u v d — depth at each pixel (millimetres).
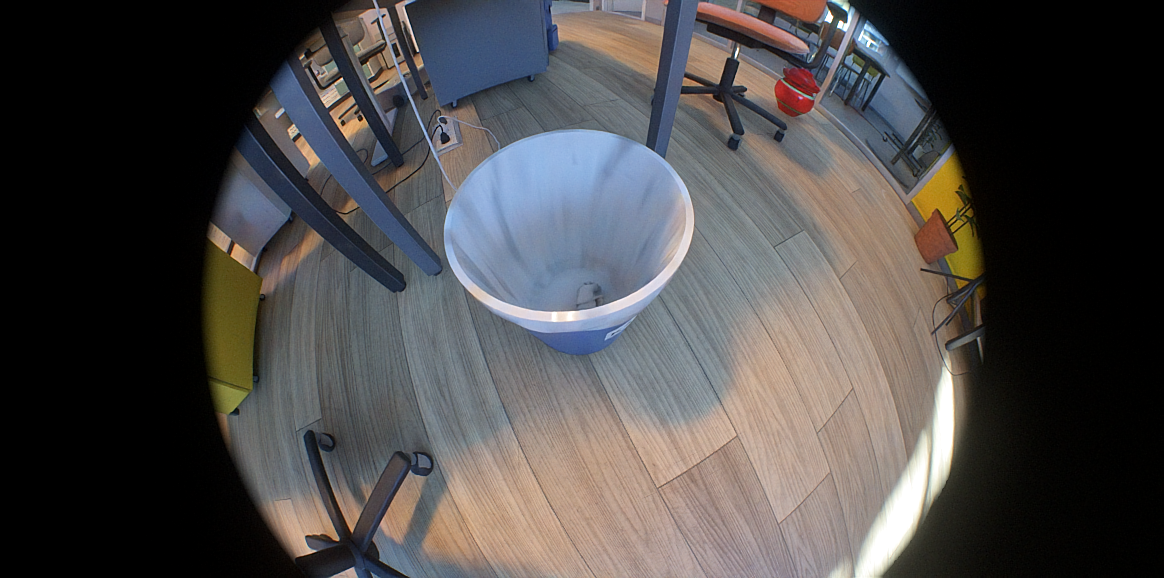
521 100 885
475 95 947
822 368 478
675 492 401
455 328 520
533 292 525
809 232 629
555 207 423
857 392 446
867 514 301
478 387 475
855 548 261
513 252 421
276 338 490
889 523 256
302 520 269
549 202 409
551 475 417
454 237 252
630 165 324
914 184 983
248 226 462
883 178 866
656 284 222
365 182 284
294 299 549
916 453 329
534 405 465
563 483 411
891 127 1627
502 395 471
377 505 277
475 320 527
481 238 322
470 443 434
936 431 331
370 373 475
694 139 769
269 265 622
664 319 528
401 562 302
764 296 547
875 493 322
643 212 363
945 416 339
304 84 103
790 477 390
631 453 433
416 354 497
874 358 476
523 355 501
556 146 324
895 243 652
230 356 280
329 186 773
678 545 356
